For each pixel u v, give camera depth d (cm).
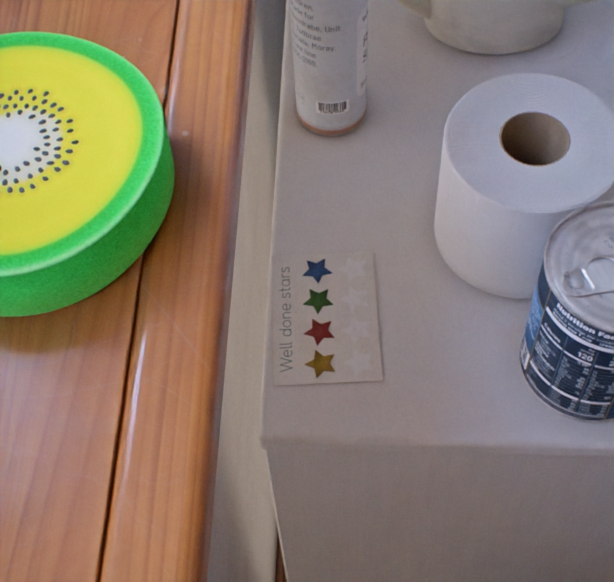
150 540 36.7
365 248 75.1
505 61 83.8
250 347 87.5
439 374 69.8
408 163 78.9
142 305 41.8
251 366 88.4
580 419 67.4
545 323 62.5
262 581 100.9
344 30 71.5
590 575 92.3
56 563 36.4
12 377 40.2
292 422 68.4
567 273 60.3
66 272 39.9
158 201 42.5
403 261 74.4
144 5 50.2
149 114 42.7
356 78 76.1
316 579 96.1
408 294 73.0
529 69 83.2
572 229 62.0
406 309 72.4
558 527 82.6
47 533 37.0
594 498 77.3
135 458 38.3
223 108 46.8
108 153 41.7
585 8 86.4
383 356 70.6
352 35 72.3
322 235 75.8
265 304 100.7
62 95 43.4
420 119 81.0
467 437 67.4
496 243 67.6
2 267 39.1
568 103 68.2
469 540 85.8
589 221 62.2
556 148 69.2
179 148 45.7
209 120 46.4
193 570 36.4
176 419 39.1
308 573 94.7
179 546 36.6
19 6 50.5
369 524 83.6
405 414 68.4
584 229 62.0
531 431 67.4
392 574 94.1
